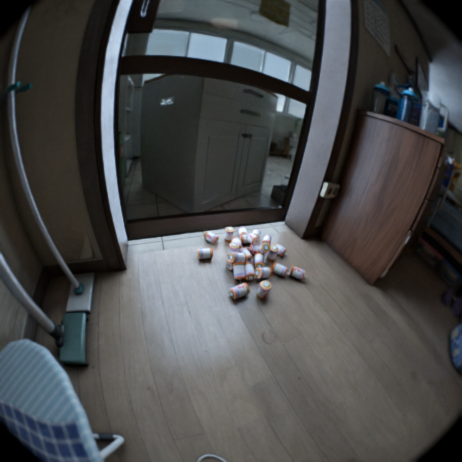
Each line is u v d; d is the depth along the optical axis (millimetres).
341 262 815
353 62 442
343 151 726
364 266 717
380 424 169
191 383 338
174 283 605
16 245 293
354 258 772
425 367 268
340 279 711
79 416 96
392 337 437
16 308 232
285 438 216
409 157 441
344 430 199
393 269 801
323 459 136
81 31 147
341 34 380
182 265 683
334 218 874
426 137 341
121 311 468
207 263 713
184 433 220
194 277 643
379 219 629
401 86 408
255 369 389
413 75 533
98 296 487
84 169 377
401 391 237
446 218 713
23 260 322
